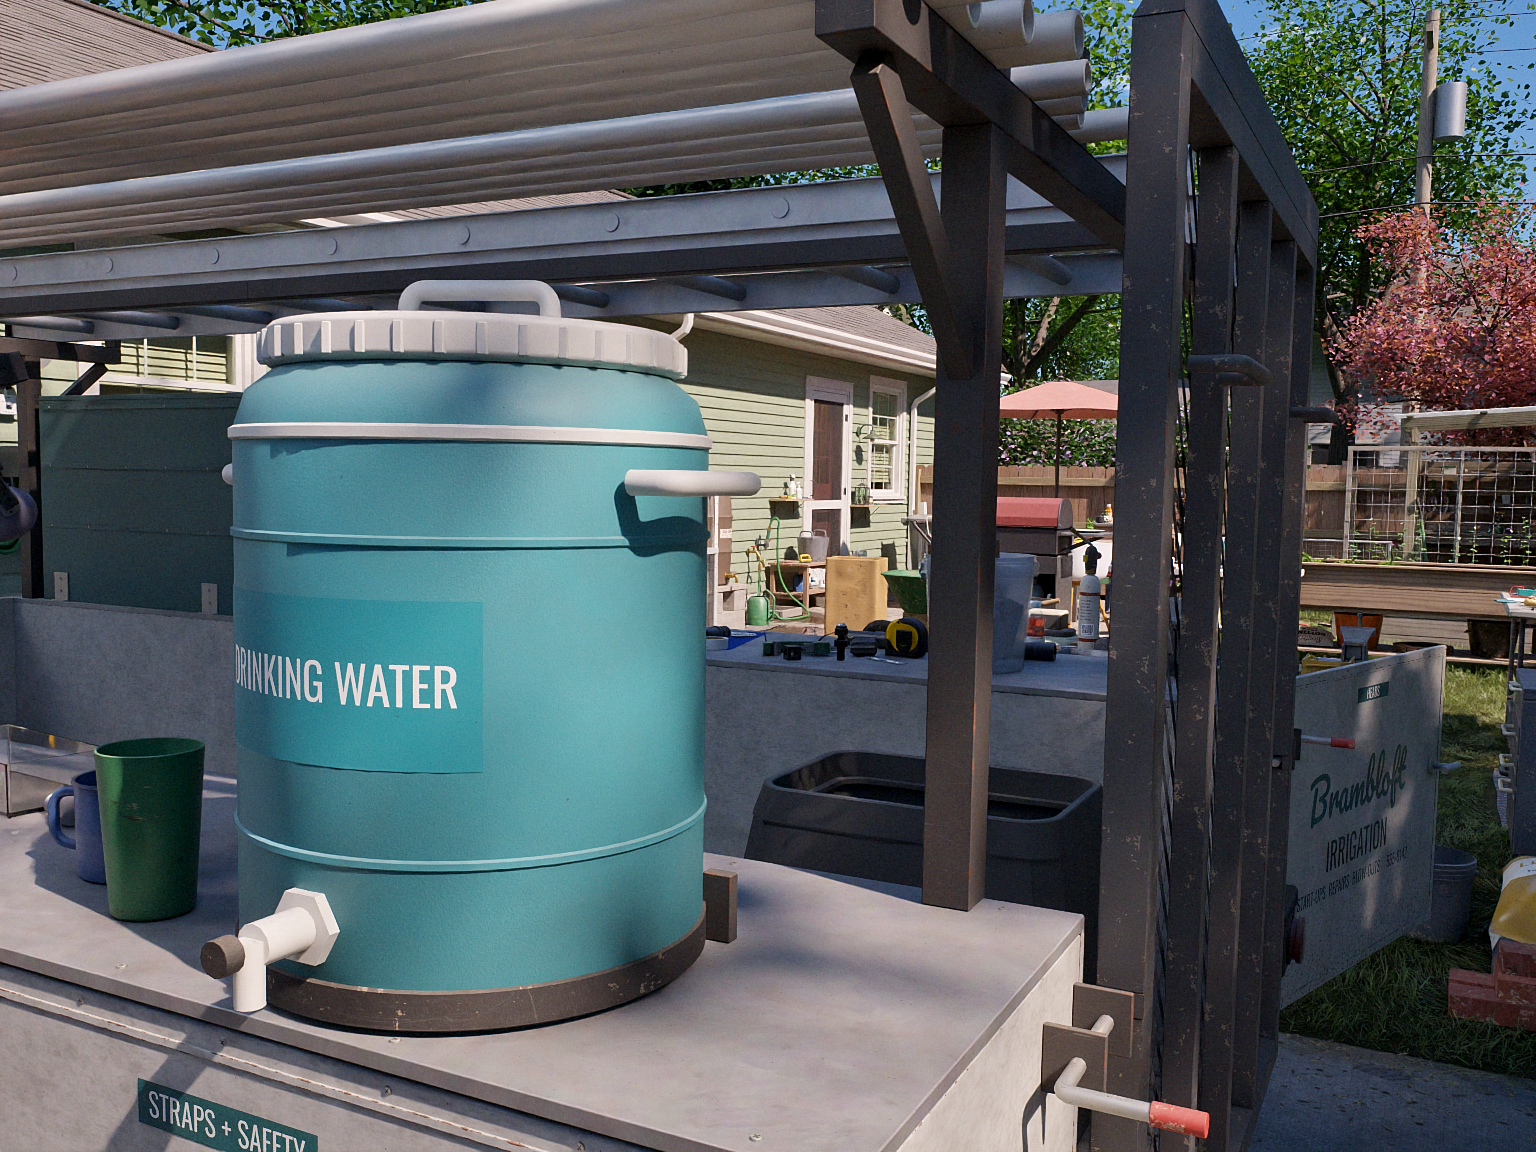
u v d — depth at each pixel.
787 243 1.708
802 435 13.701
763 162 1.349
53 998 0.914
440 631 0.772
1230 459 1.479
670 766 0.863
